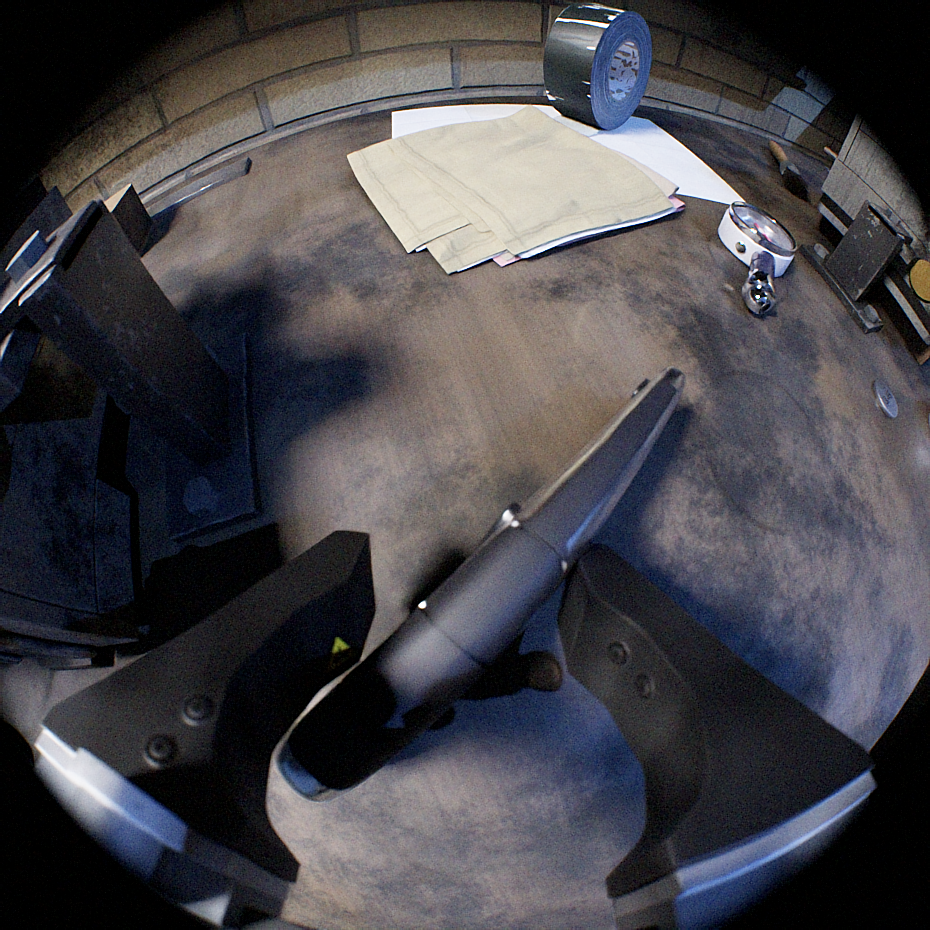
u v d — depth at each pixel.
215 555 0.130
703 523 0.131
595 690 0.078
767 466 0.139
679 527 0.131
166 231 0.230
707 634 0.063
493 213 0.182
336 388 0.156
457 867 0.086
